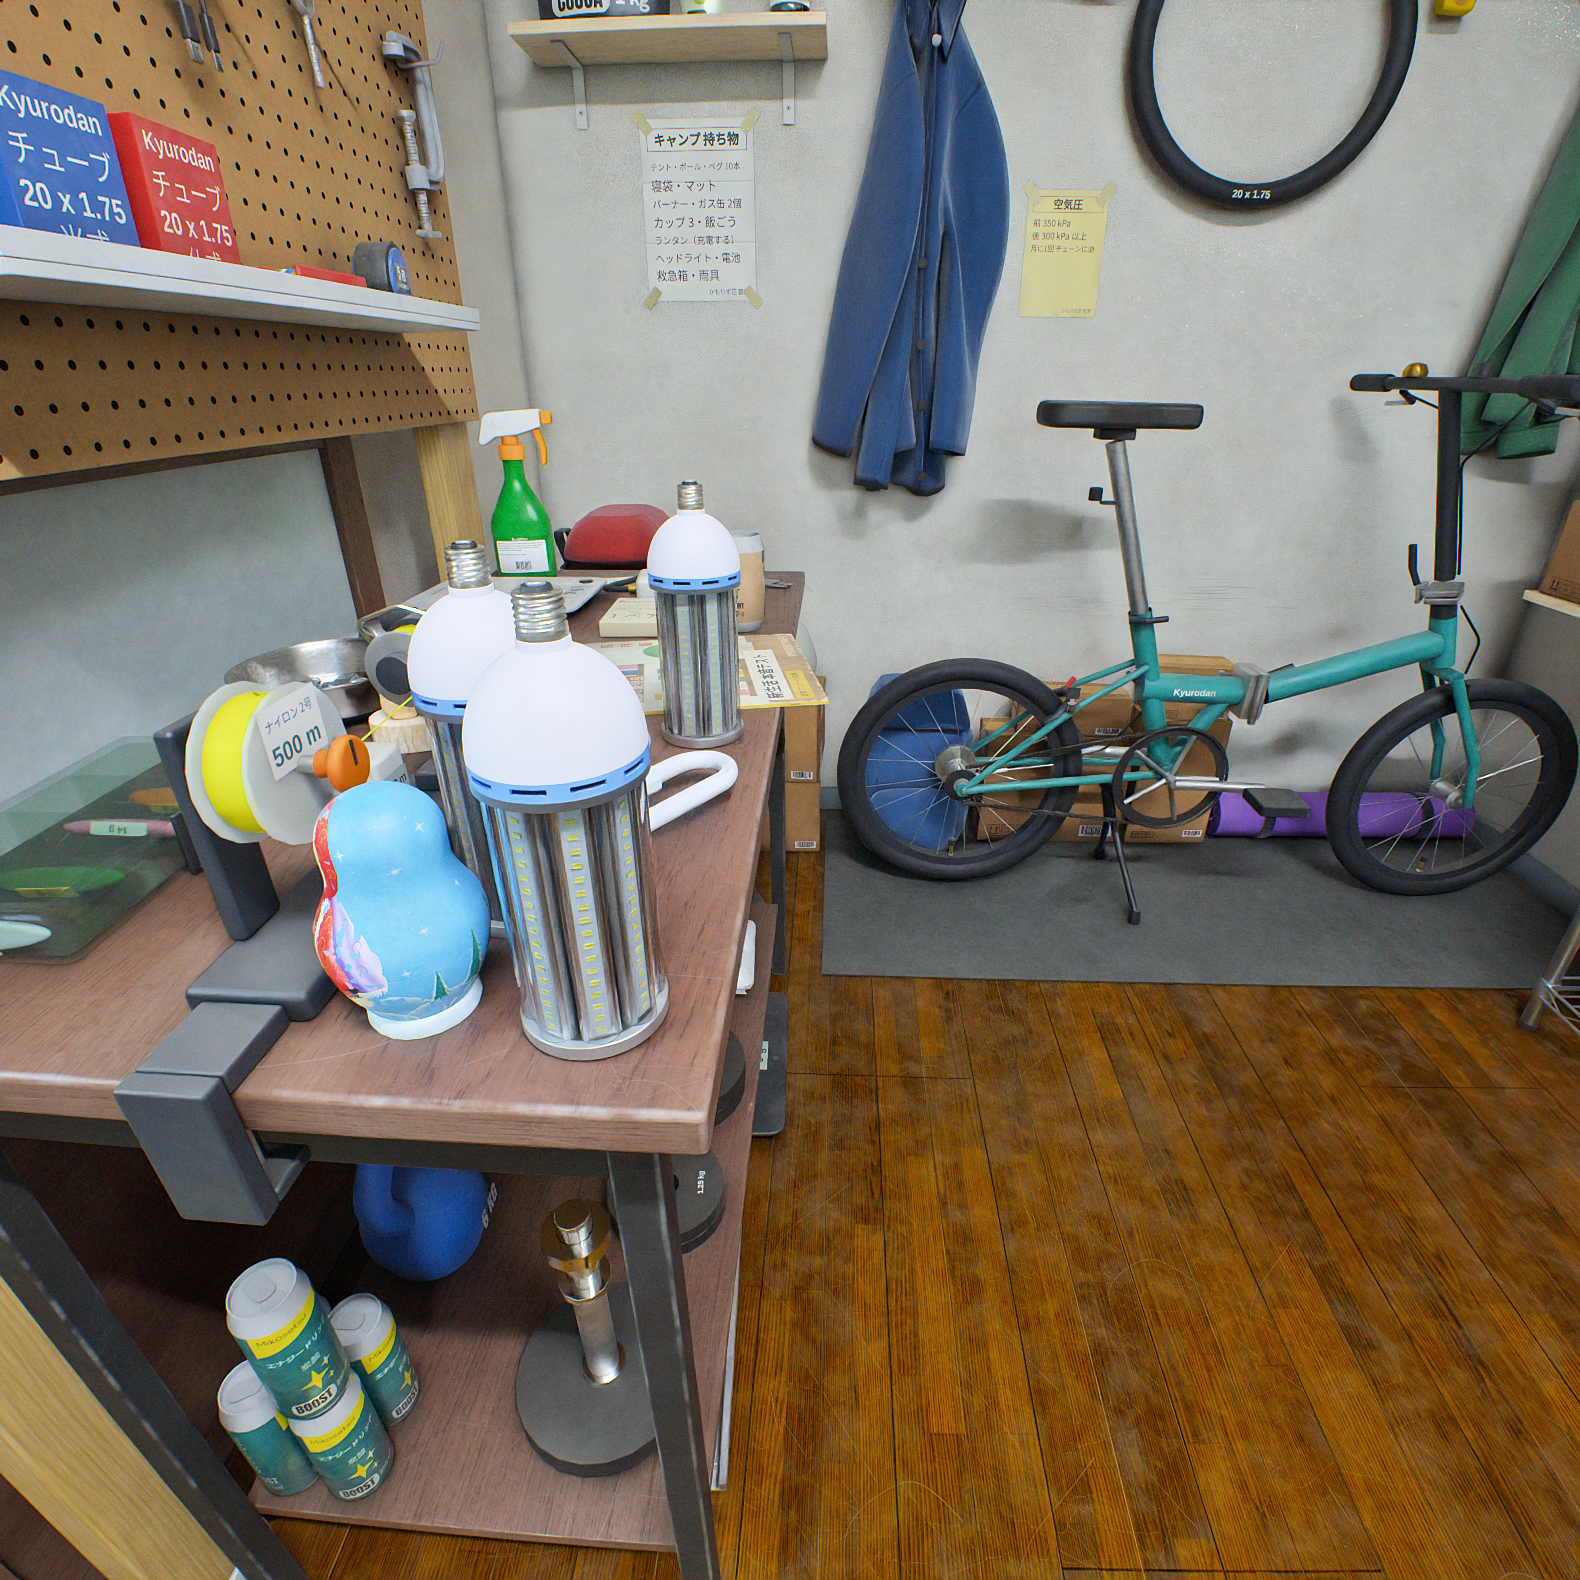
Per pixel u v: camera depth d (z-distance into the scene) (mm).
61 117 418
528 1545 734
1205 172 1382
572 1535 620
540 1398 679
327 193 757
